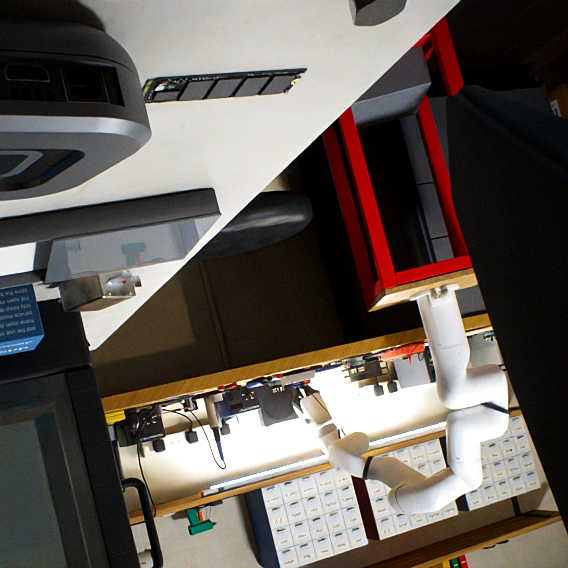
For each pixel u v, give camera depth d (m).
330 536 2.444
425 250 2.263
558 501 0.067
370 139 2.408
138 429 2.273
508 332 0.067
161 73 0.318
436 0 0.312
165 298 2.577
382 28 0.326
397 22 0.324
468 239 0.072
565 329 0.056
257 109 0.382
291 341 2.702
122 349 2.504
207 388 1.942
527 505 2.915
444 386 1.856
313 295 2.757
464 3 1.989
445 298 1.834
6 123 0.231
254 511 2.487
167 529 2.464
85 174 0.313
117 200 0.475
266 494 2.396
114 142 0.267
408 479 2.097
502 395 1.863
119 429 2.331
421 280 1.744
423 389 2.845
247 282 2.682
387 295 1.754
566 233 0.051
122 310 0.894
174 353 2.559
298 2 0.287
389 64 0.366
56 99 0.243
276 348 2.680
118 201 0.477
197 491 2.514
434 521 2.571
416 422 2.815
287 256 2.747
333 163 2.073
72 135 0.249
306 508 2.432
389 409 2.787
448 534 2.788
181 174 0.454
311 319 2.740
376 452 2.530
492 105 0.061
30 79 0.242
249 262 2.696
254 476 2.398
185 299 2.599
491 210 0.063
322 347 2.737
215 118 0.381
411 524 2.542
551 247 0.054
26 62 0.238
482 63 2.435
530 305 0.061
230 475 2.558
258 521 2.471
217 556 2.503
